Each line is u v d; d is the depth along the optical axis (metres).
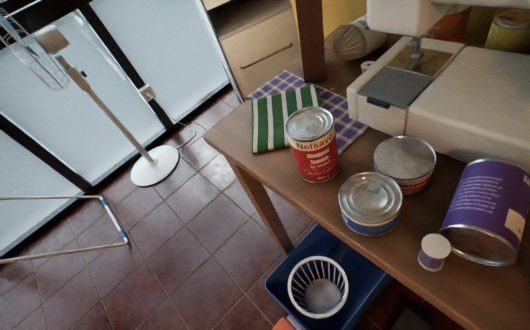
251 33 1.438
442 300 0.331
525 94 0.392
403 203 0.422
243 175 0.740
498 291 0.322
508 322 0.303
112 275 1.413
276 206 1.402
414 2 0.373
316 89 0.625
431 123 0.425
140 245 1.485
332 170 0.473
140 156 1.974
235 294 1.179
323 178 0.478
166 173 1.770
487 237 0.304
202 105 2.127
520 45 0.453
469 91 0.424
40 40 1.204
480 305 0.319
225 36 1.403
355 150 0.511
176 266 1.344
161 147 1.956
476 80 0.434
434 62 0.485
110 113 1.536
